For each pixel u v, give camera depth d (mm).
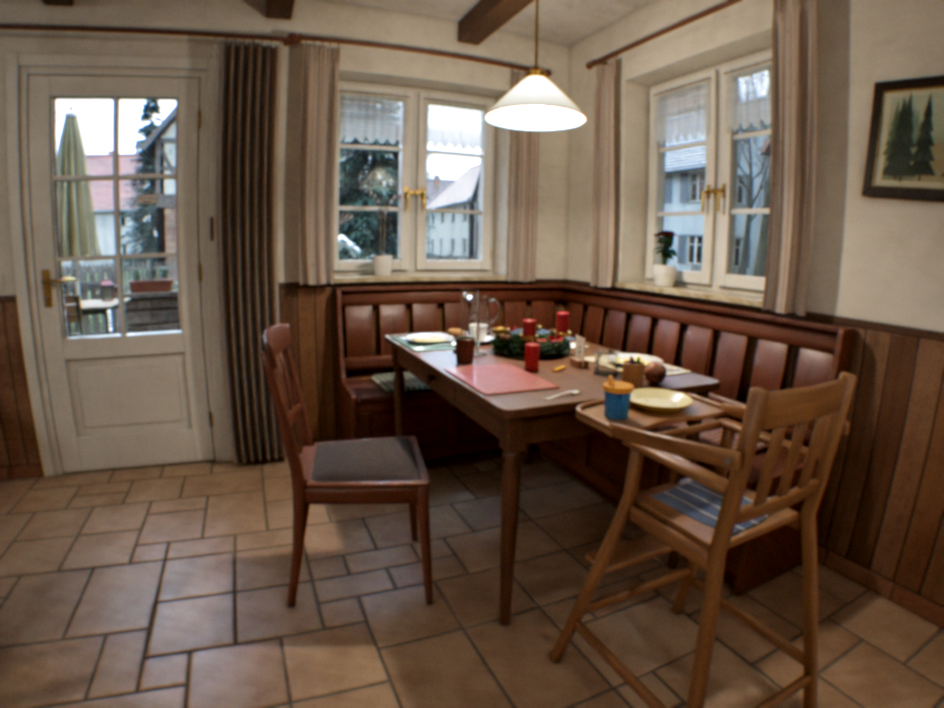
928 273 1433
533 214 3190
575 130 3222
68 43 2049
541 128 2152
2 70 1946
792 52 1704
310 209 2654
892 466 1570
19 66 1979
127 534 1925
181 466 2647
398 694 1271
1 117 1988
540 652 1451
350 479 1581
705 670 934
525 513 2345
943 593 1391
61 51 2044
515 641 1500
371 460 1701
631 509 1198
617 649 1453
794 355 1941
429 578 1651
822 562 1822
